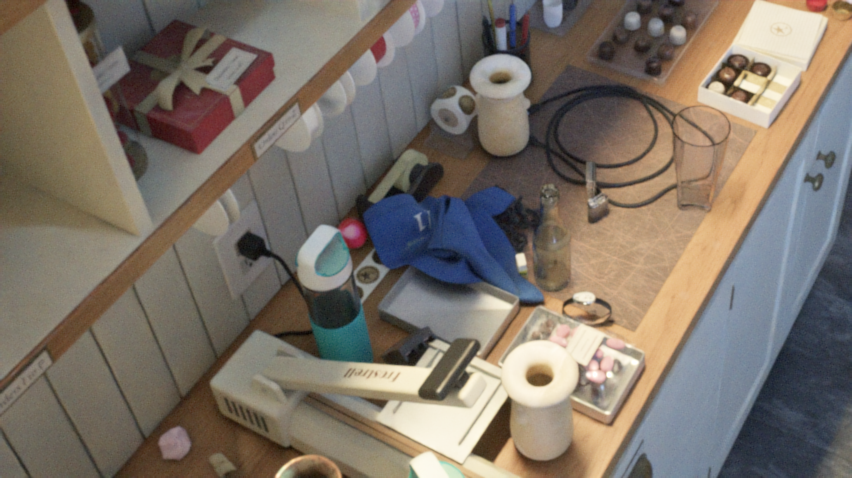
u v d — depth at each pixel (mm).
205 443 1573
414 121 1951
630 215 1842
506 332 1692
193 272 1549
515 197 1864
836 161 2497
